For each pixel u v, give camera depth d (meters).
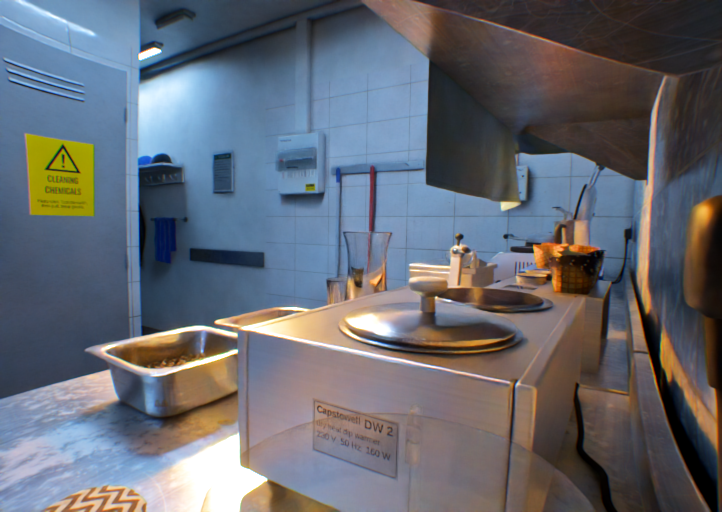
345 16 2.762
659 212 0.689
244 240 3.373
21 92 1.518
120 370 0.482
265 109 3.177
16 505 0.334
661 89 0.796
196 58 3.570
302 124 2.936
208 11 2.859
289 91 3.046
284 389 0.322
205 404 0.515
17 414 0.475
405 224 2.614
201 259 3.646
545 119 0.845
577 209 1.528
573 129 0.862
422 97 2.512
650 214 0.886
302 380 0.312
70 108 1.642
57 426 0.444
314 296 3.028
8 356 1.521
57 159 1.614
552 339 0.325
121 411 0.485
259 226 3.278
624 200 1.992
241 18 2.972
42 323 1.600
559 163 2.139
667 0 0.269
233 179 3.400
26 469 0.374
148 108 3.973
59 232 1.636
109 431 0.435
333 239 2.912
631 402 0.485
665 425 0.340
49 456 0.389
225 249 3.496
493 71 0.593
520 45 0.501
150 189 4.010
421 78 2.508
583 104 0.729
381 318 0.334
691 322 0.360
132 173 2.338
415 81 2.529
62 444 0.408
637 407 0.389
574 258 0.661
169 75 3.780
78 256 1.704
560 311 0.443
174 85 3.746
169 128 3.809
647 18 0.273
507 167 0.957
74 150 1.665
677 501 0.251
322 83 2.889
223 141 3.438
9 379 1.530
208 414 0.488
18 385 1.551
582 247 1.118
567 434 0.447
